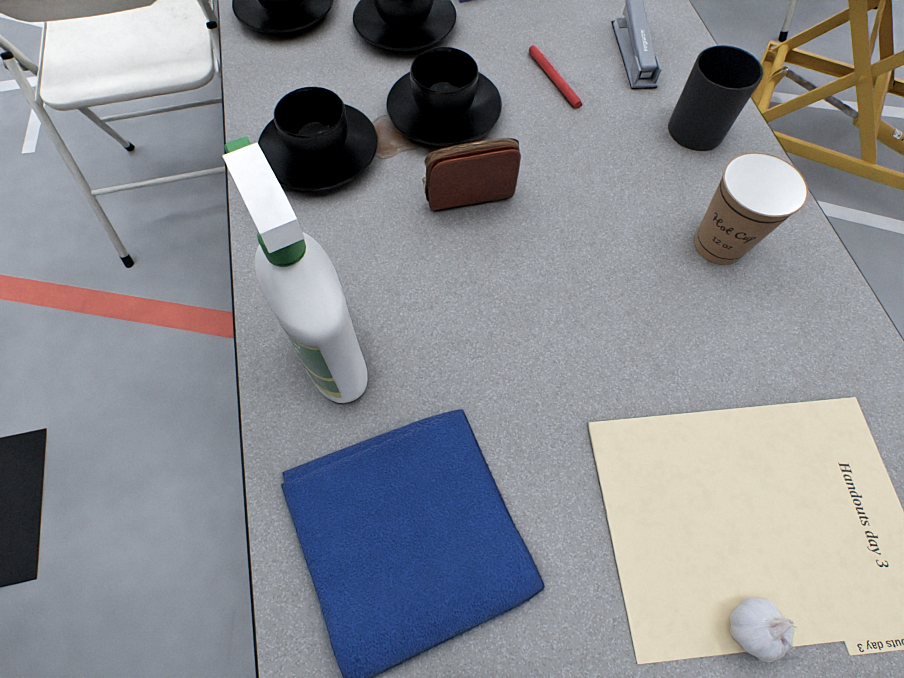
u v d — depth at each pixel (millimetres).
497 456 568
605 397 595
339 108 689
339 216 696
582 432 579
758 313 639
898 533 533
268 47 833
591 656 490
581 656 490
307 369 540
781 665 487
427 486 544
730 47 686
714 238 635
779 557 524
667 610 505
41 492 1272
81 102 1199
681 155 742
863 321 635
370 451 558
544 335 626
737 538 531
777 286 655
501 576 500
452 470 551
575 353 617
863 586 514
